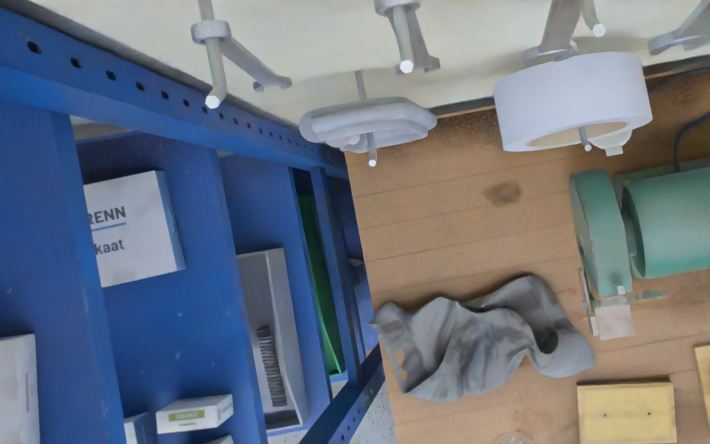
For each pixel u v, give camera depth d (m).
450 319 1.323
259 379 1.326
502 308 1.281
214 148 0.970
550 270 1.333
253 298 1.328
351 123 0.632
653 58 0.893
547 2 0.549
